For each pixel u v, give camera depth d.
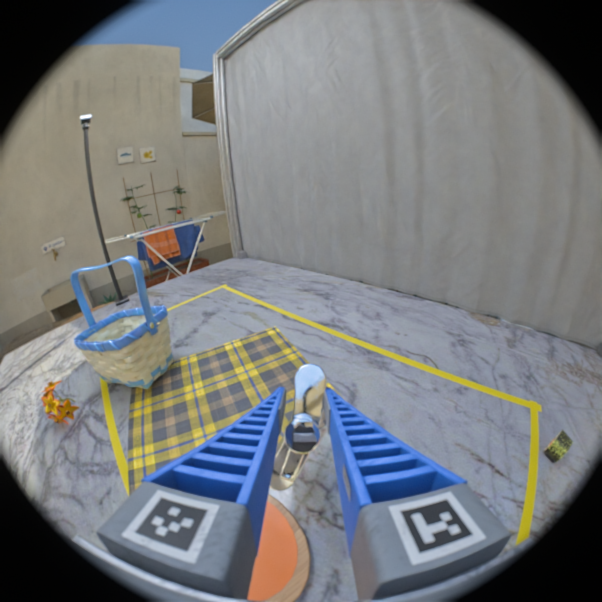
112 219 1.919
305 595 0.092
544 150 0.244
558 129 0.199
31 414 0.226
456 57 0.267
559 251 0.298
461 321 0.470
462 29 0.209
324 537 0.149
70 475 0.160
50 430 0.213
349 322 0.517
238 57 0.645
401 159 0.493
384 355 0.403
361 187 0.605
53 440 0.199
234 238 1.071
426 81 0.347
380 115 0.463
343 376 0.367
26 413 0.222
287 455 0.121
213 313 0.603
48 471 0.147
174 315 0.606
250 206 0.965
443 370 0.345
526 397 0.244
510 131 0.284
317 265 0.826
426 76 0.340
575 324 0.301
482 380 0.304
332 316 0.548
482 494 0.148
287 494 0.197
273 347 0.450
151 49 1.362
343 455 0.068
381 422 0.276
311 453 0.246
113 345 0.266
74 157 1.358
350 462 0.061
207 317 0.584
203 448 0.066
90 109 1.257
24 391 0.271
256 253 1.062
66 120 1.110
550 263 0.325
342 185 0.633
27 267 1.263
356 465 0.059
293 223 0.839
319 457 0.240
